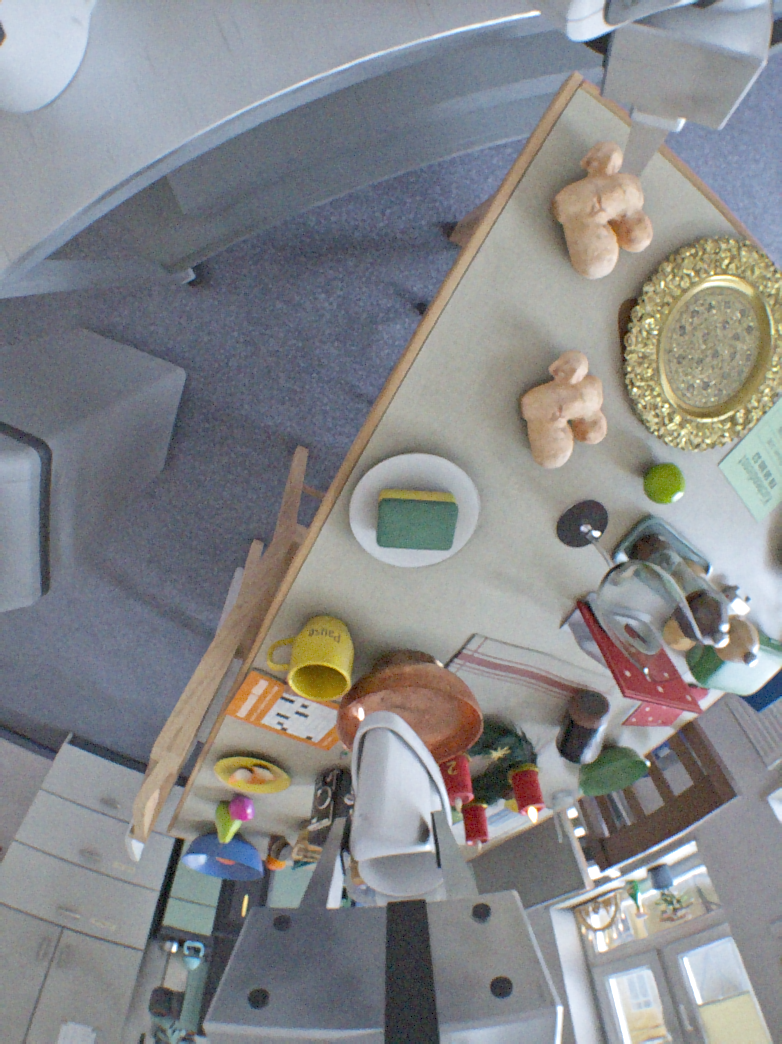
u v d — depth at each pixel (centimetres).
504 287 37.7
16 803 185.9
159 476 126.9
